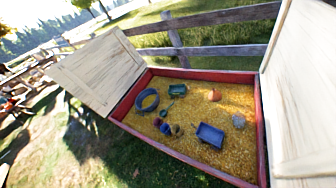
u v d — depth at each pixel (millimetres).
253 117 733
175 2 8383
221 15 1079
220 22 1127
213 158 619
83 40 2761
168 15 1378
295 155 294
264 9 898
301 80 332
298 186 257
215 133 698
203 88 1076
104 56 1028
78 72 841
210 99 944
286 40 466
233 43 2249
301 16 369
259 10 918
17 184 1187
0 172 1265
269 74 621
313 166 212
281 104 433
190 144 723
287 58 441
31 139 1794
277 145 400
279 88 474
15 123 2387
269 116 525
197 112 902
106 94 985
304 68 326
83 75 866
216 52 1379
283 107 413
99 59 988
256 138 619
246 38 2161
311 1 320
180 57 1721
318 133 236
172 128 784
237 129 708
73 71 815
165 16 1364
